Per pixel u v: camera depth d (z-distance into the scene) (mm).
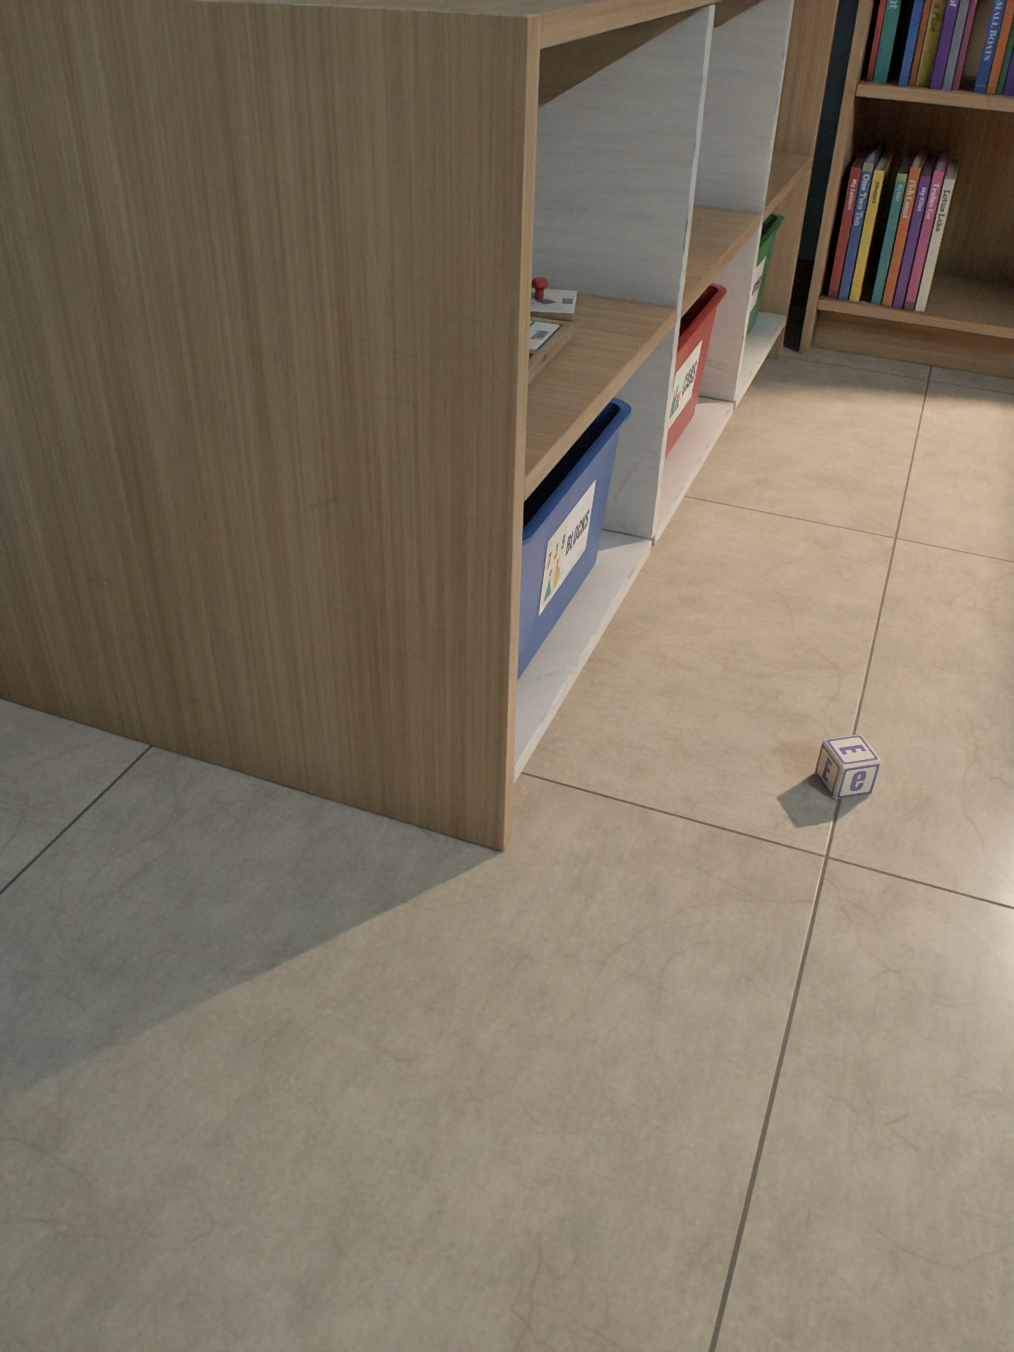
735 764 1001
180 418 777
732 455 1546
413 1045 751
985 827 940
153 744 999
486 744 842
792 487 1468
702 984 799
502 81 571
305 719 903
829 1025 771
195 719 957
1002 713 1073
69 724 1024
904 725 1054
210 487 803
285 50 604
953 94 1599
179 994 780
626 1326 603
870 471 1516
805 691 1095
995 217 1903
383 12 573
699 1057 748
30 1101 706
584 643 1015
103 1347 586
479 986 793
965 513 1421
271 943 820
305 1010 772
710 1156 689
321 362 708
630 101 945
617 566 1131
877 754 1017
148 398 778
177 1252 630
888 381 1803
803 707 1073
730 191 1353
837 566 1299
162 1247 632
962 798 970
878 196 1729
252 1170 673
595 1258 635
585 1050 751
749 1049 754
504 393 672
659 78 926
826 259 1813
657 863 897
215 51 619
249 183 657
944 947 831
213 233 685
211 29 612
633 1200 664
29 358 799
